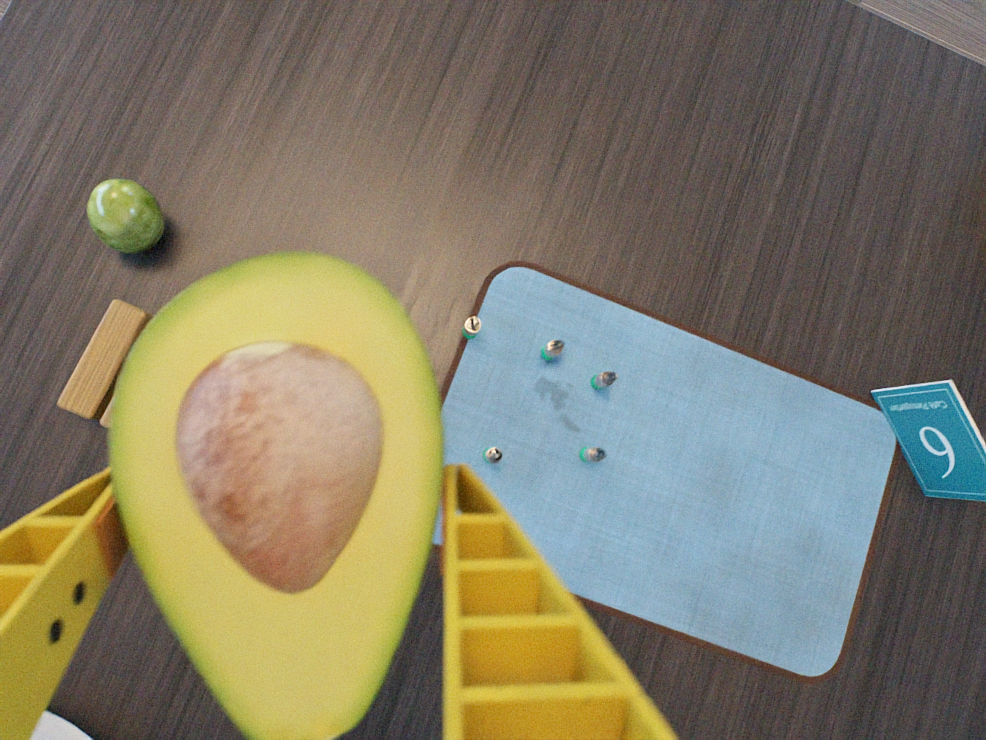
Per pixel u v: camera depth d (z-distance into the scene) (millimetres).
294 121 460
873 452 486
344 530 144
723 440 472
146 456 146
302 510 133
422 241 462
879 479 484
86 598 138
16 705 115
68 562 131
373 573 151
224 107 455
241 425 129
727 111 506
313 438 132
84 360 393
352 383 143
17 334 420
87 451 417
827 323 496
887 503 486
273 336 148
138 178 442
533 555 136
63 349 423
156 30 455
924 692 472
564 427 458
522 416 455
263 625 149
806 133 513
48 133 437
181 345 147
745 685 455
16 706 115
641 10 507
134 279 434
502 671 124
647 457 463
